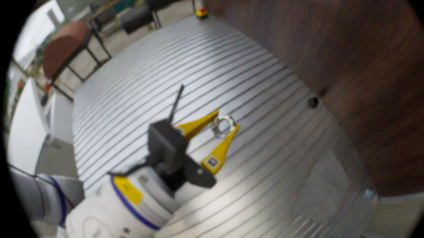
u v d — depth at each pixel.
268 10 0.497
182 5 2.713
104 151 0.471
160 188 0.131
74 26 0.662
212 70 0.632
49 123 0.640
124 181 0.117
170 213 0.132
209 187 0.183
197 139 0.503
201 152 0.484
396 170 0.225
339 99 0.465
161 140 0.115
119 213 0.092
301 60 0.546
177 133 0.128
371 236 0.392
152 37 0.787
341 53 0.345
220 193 0.428
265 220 0.388
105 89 0.614
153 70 0.646
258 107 0.566
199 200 0.416
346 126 0.487
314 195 0.403
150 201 0.117
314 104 0.530
